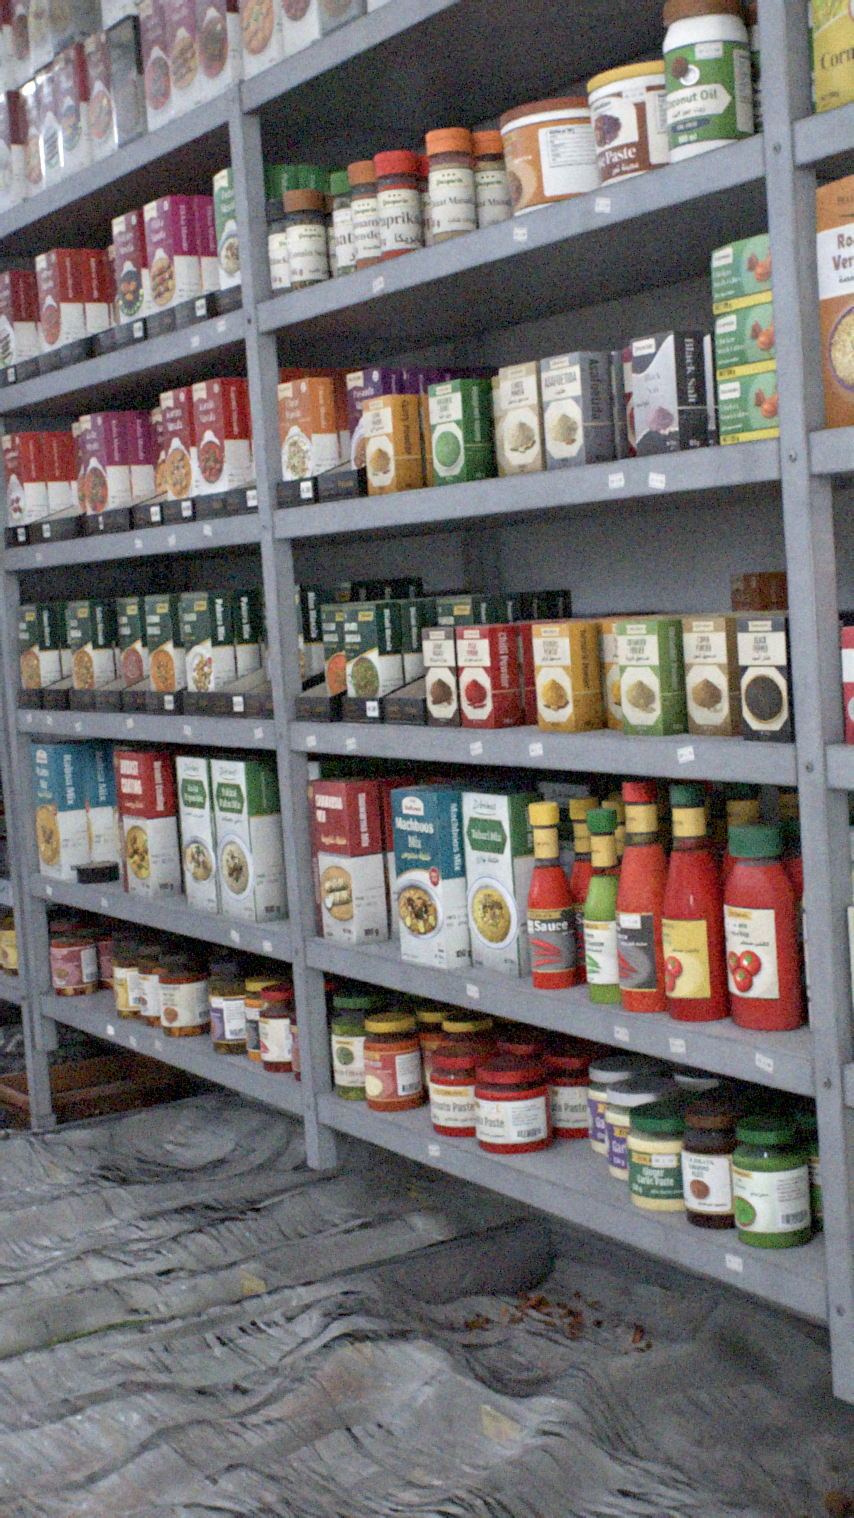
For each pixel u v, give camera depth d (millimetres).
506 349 2579
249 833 2640
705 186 1740
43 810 3255
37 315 3183
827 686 1683
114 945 3066
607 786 2211
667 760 1862
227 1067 2736
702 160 1740
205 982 2916
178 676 2783
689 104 1766
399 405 2240
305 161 2720
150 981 2986
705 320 2250
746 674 1770
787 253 1659
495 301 2310
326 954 2464
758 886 1833
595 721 2015
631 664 1915
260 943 2614
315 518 2378
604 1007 1989
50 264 3011
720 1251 1869
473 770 2474
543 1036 2353
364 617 2343
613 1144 2081
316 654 2556
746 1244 1856
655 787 1952
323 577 3042
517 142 1980
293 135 2562
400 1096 2408
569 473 1946
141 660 2970
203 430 2638
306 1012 2517
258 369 2454
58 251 2992
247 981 2725
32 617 3206
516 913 2159
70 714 3086
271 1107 3373
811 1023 1819
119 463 2942
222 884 2722
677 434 1821
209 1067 2785
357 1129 2441
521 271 2099
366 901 2429
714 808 2076
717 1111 1919
